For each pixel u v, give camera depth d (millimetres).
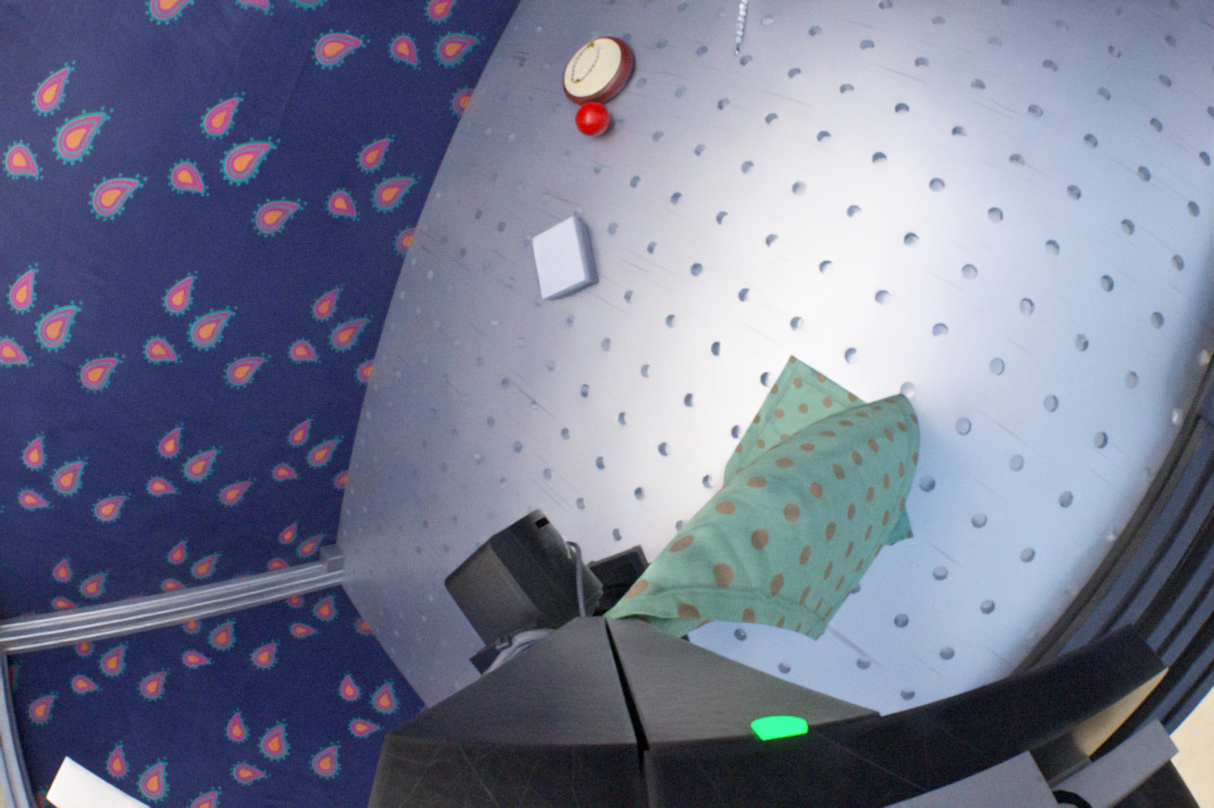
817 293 382
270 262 514
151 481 488
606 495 497
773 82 385
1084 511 271
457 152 610
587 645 78
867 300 361
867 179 352
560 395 523
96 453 402
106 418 403
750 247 409
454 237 611
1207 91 169
